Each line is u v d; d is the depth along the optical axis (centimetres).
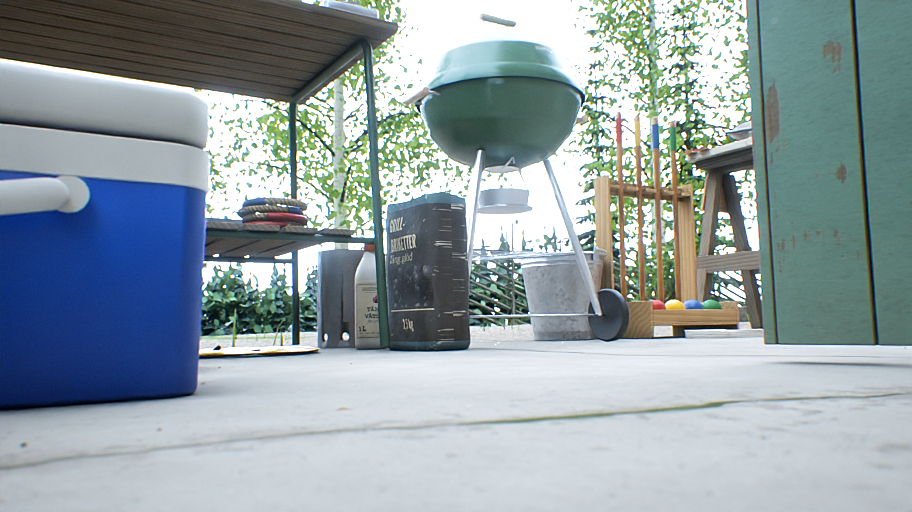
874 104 83.5
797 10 90.5
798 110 89.7
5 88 55.3
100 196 58.0
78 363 56.6
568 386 63.0
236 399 57.5
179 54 173.7
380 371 89.9
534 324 241.0
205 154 63.7
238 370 99.9
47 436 39.4
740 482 24.4
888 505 21.3
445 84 194.7
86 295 57.1
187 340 61.3
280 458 30.5
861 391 54.1
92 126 58.3
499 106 191.3
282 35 163.4
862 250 83.7
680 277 269.3
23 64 56.4
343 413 46.0
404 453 31.0
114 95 59.1
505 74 188.9
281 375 86.5
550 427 37.9
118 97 59.3
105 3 146.8
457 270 160.7
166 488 25.3
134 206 59.3
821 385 59.3
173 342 60.3
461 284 161.0
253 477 26.8
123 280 58.5
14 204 53.4
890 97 82.4
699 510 20.9
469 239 189.8
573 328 234.0
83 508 22.8
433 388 63.5
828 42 87.6
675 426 37.6
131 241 59.0
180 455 32.0
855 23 86.3
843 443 31.9
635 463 27.9
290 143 205.4
